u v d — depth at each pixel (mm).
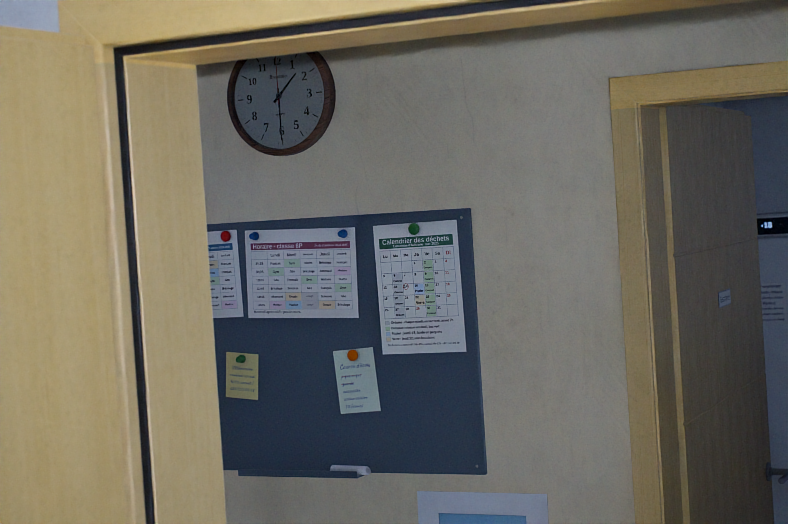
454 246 3509
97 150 1689
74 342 1638
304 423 3702
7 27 1596
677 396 3521
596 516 3412
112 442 1690
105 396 1682
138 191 1754
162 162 1799
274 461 3743
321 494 3708
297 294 3690
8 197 1554
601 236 3373
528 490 3478
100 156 1693
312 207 3677
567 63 3386
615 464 3387
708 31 3249
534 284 3446
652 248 3353
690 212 3668
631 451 3355
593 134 3369
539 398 3455
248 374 3761
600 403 3394
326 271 3653
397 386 3590
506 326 3480
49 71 1621
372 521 3652
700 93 3249
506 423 3493
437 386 3546
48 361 1598
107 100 1731
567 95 3390
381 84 3582
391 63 3568
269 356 3733
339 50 3624
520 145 3443
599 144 3364
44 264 1600
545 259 3432
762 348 4387
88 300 1663
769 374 7908
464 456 3526
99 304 1680
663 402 3375
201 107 3796
